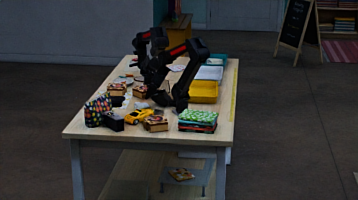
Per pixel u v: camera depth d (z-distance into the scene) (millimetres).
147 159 3621
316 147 4548
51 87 5956
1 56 6873
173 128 2747
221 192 2733
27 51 6831
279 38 7134
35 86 5982
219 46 7758
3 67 6658
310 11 6624
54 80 6192
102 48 6720
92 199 3711
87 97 5661
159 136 2651
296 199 3740
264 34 8509
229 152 4182
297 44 6783
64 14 6627
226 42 7988
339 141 4669
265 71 6614
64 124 4964
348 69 6732
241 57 7210
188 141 2629
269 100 5632
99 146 2728
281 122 5064
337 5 8307
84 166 4175
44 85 6018
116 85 3215
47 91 5828
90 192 3801
